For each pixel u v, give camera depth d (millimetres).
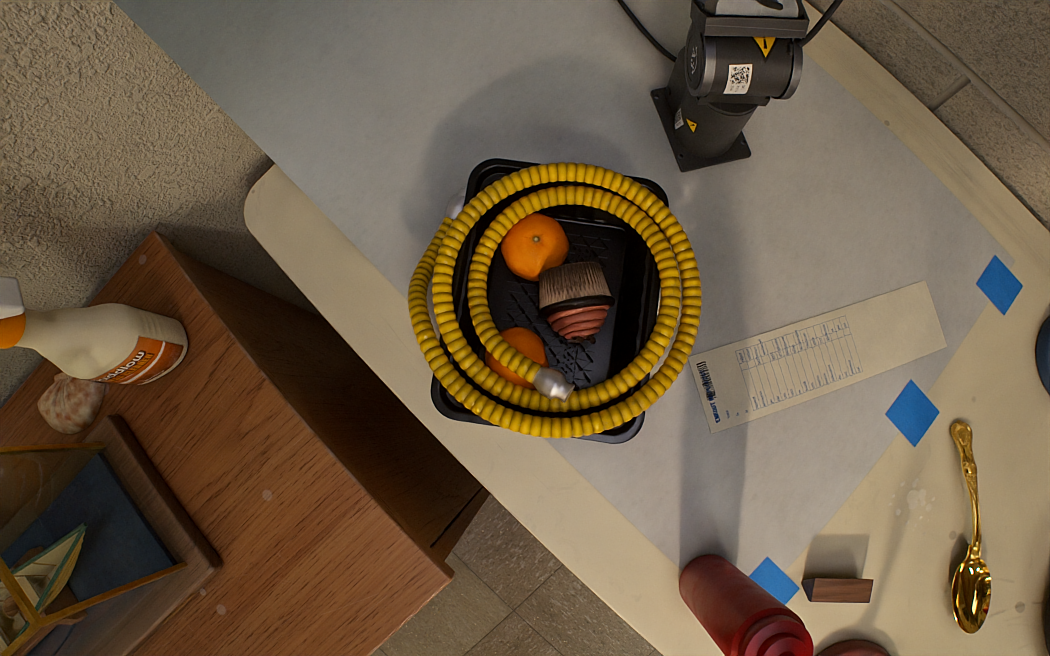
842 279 503
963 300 497
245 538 432
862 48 558
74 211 399
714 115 444
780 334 496
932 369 488
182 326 453
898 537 467
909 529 467
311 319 852
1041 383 483
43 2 277
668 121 524
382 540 431
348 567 428
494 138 528
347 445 522
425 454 763
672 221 439
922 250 505
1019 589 454
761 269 506
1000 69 445
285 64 428
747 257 507
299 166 484
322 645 418
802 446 481
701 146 500
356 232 514
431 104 515
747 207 515
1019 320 494
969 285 499
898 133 526
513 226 470
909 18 484
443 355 432
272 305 707
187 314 461
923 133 525
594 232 513
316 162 490
